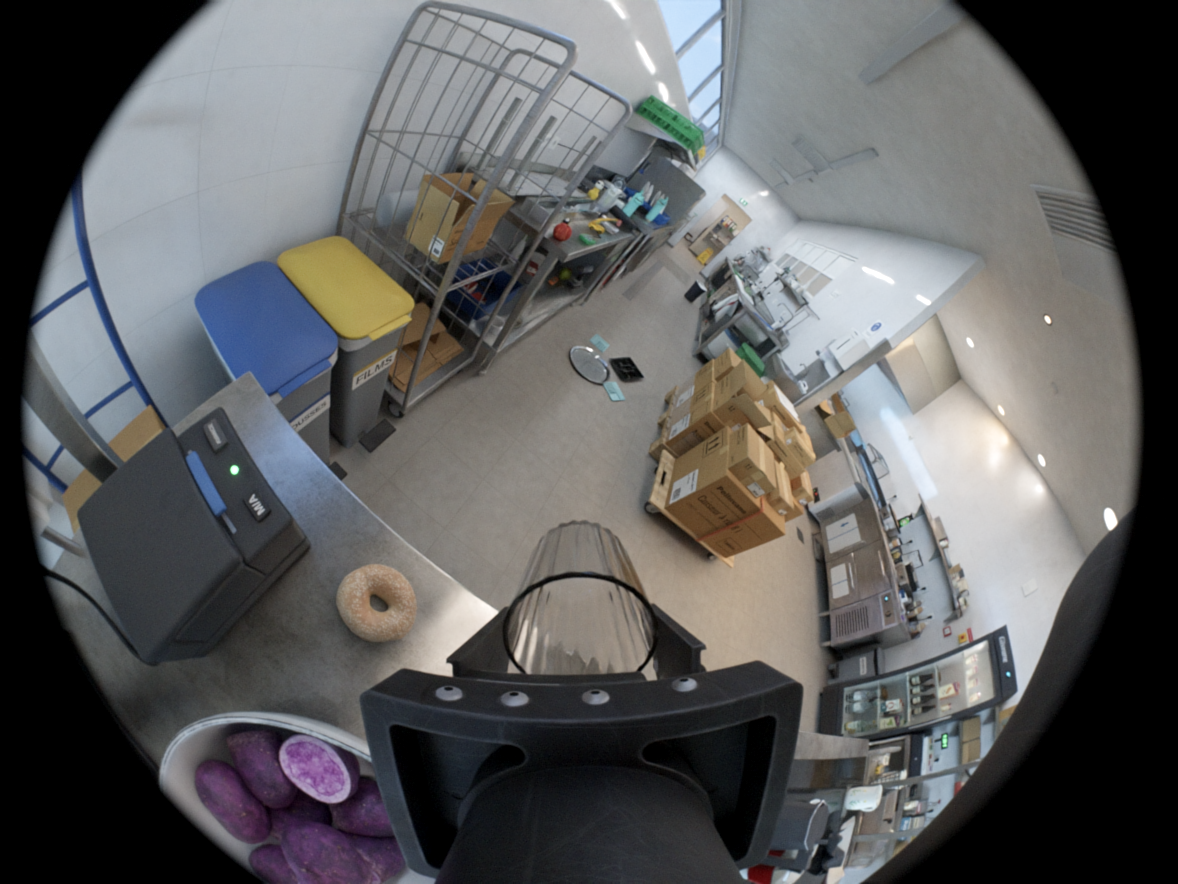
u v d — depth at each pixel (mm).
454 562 1134
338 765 97
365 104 514
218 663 121
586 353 2432
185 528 109
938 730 748
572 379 2165
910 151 1031
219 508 137
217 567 117
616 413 2240
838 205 3235
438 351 1389
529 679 72
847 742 501
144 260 222
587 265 2293
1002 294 979
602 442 1999
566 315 2578
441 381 1368
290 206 583
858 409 4492
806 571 2754
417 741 50
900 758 840
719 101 2808
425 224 812
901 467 3099
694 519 1728
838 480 3309
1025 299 719
